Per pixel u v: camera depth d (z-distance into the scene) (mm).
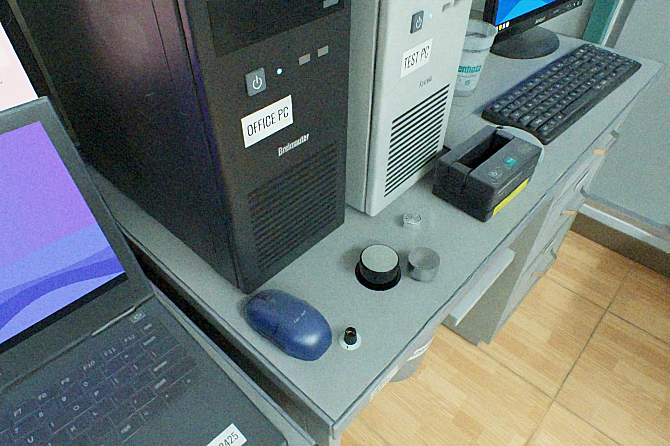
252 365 607
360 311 551
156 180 558
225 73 370
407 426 1199
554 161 774
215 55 355
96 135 632
